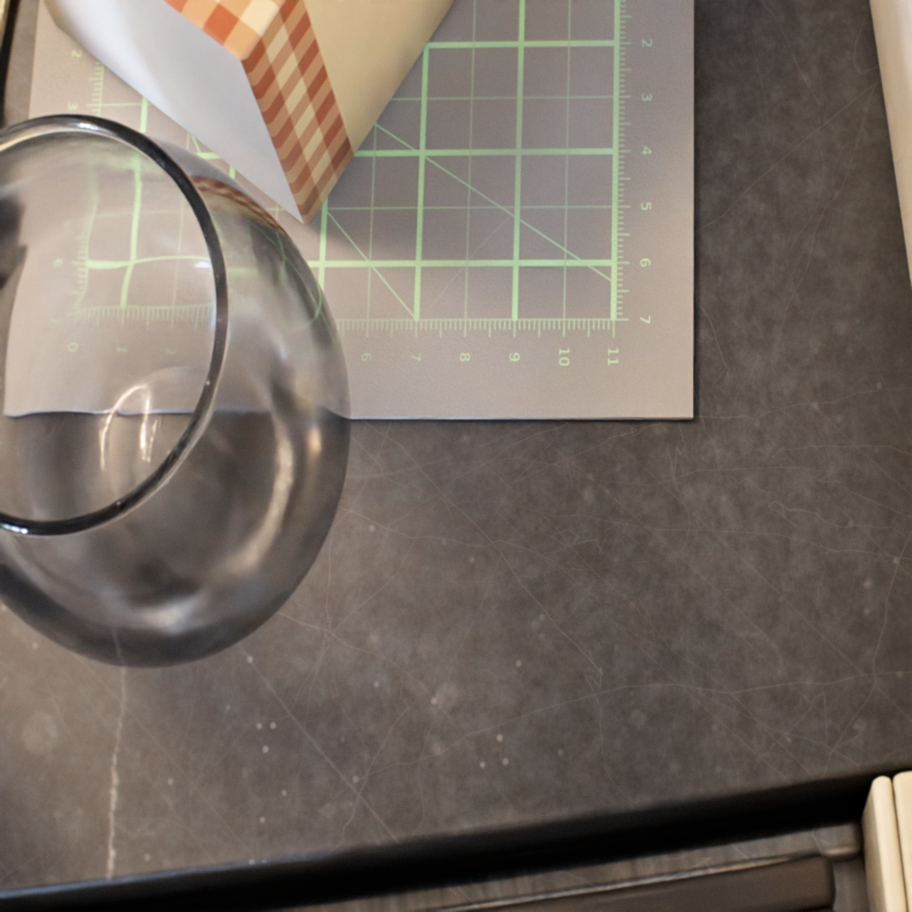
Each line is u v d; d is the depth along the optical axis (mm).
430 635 602
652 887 582
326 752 596
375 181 629
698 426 610
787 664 594
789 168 625
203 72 572
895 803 564
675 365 612
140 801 596
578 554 604
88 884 592
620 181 625
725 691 593
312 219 624
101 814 596
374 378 616
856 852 610
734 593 599
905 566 598
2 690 605
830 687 592
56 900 605
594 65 633
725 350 614
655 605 600
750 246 621
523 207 625
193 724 600
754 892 580
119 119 639
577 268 620
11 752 601
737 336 615
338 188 630
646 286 618
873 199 621
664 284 617
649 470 608
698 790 588
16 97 645
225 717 600
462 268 622
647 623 599
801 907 579
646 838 631
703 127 629
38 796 598
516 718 595
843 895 617
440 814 591
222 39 541
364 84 610
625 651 597
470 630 601
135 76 625
